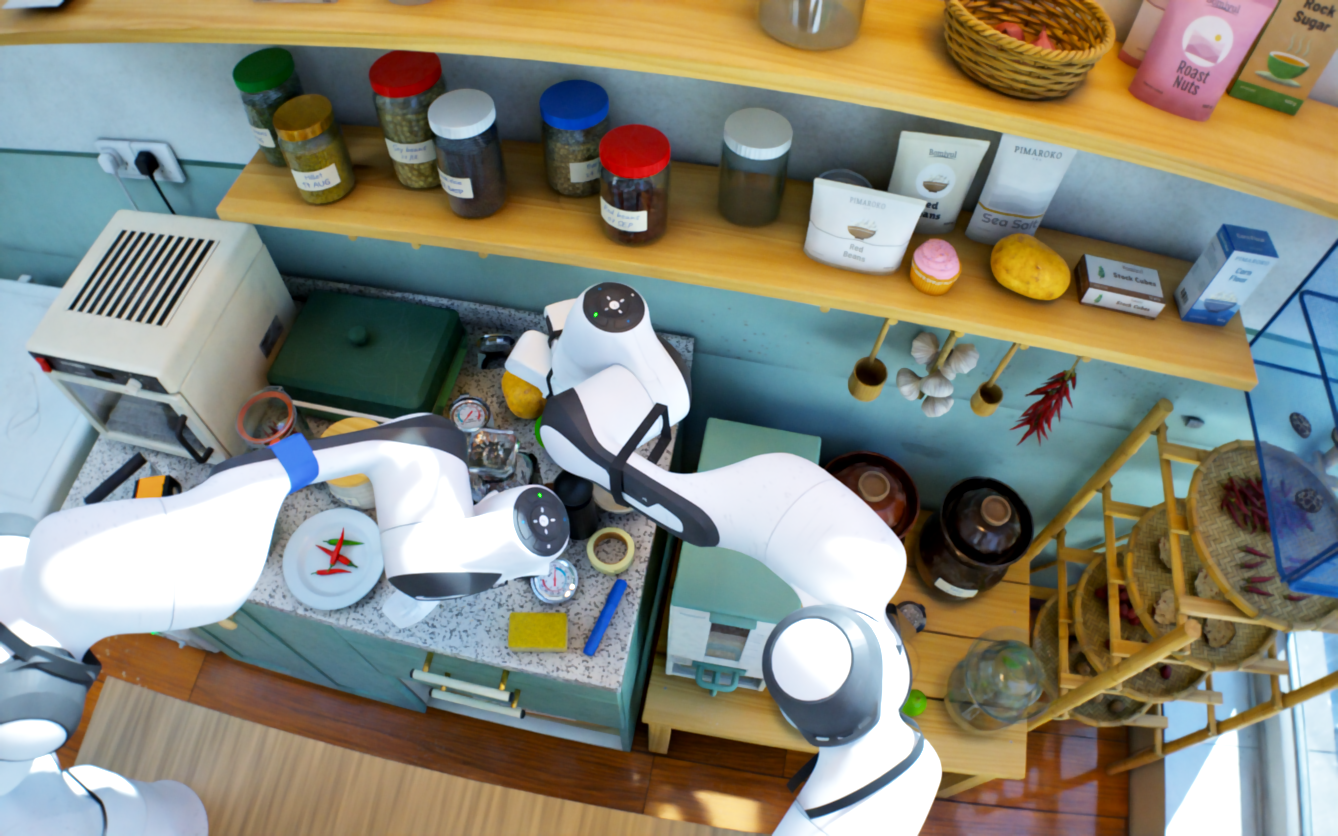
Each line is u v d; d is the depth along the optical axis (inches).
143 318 44.42
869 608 29.16
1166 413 50.32
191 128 47.28
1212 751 68.57
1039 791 73.66
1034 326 38.31
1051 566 73.99
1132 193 38.93
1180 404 51.90
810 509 30.18
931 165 37.64
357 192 41.96
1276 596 44.80
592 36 30.05
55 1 31.71
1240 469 49.66
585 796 73.26
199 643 74.31
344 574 48.62
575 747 75.69
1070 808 72.67
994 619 64.60
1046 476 62.64
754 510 31.11
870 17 31.51
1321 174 28.19
